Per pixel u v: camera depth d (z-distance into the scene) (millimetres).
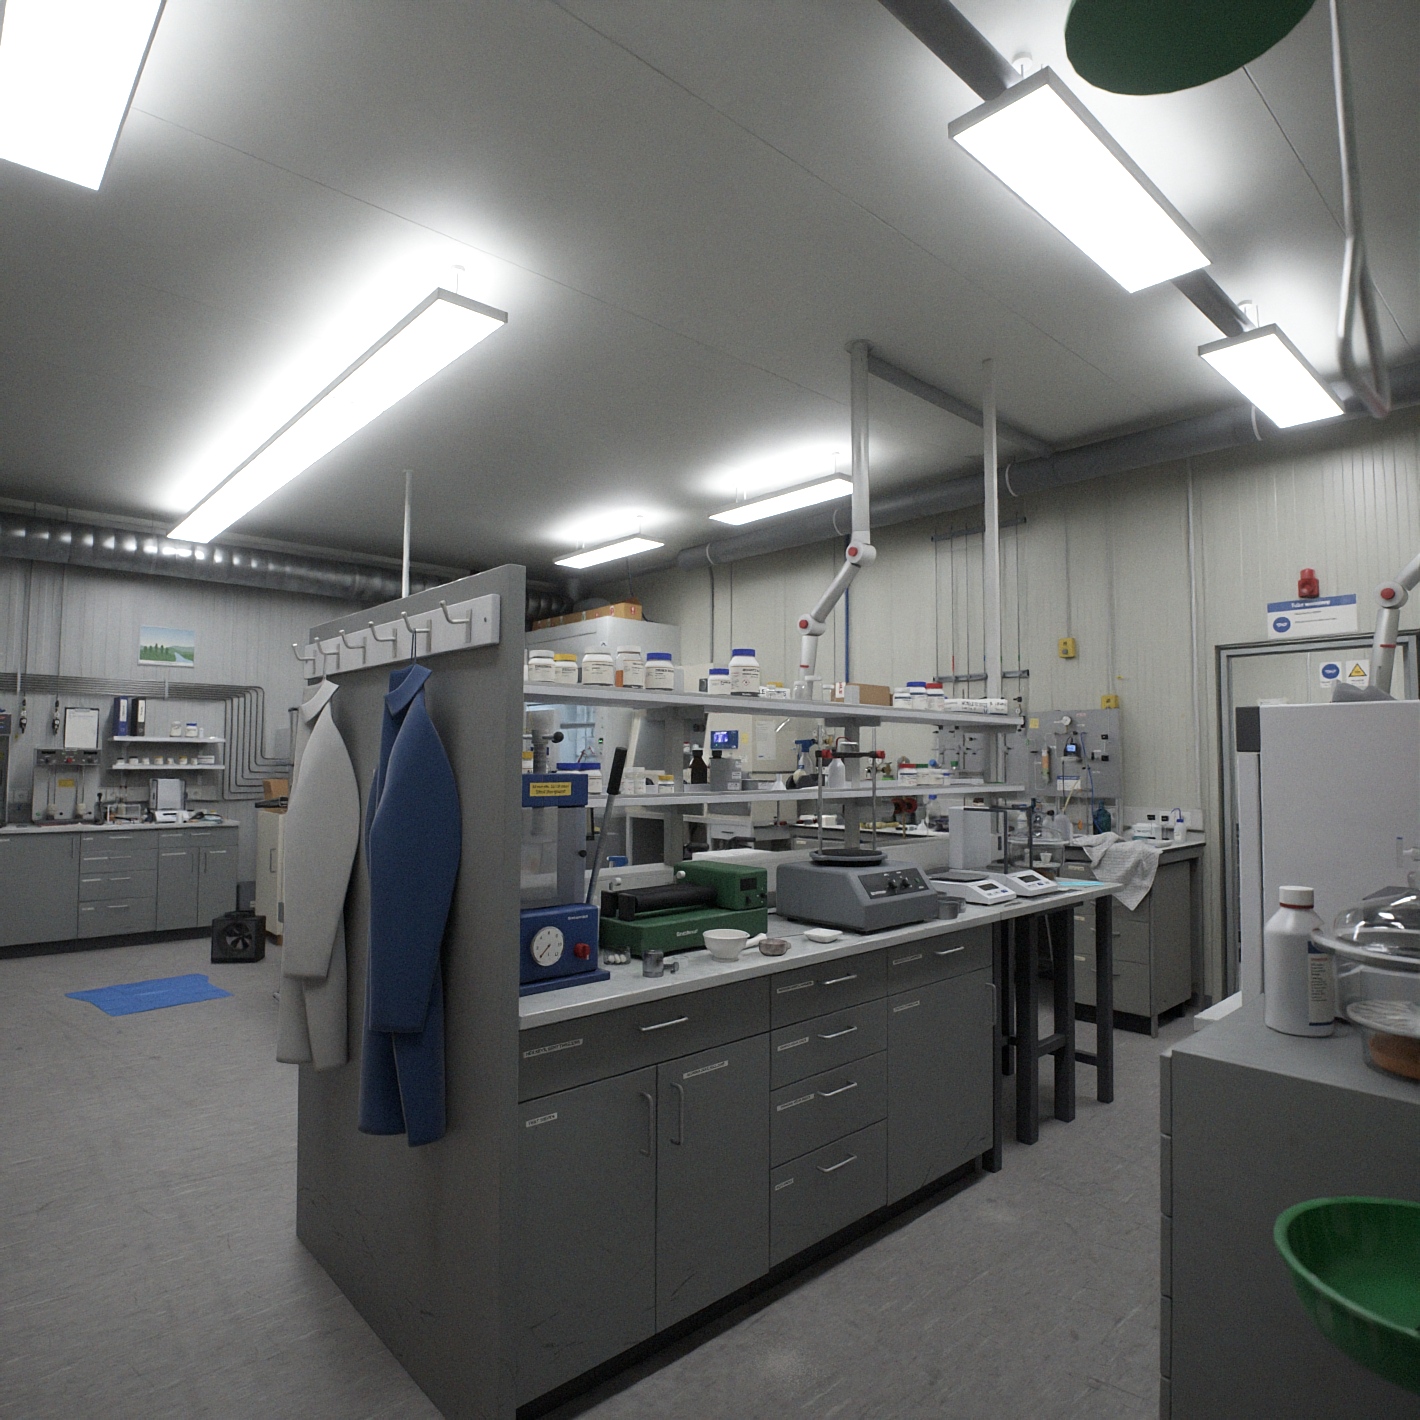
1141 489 5369
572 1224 1838
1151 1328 2135
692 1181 2063
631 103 2576
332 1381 1937
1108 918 3637
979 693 6140
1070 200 2650
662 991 1987
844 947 2421
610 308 3786
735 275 3519
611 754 7949
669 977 2063
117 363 4284
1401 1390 1020
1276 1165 1135
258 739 7704
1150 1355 2034
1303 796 1639
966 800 6146
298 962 2218
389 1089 1841
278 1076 3843
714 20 2273
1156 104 2544
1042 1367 2000
